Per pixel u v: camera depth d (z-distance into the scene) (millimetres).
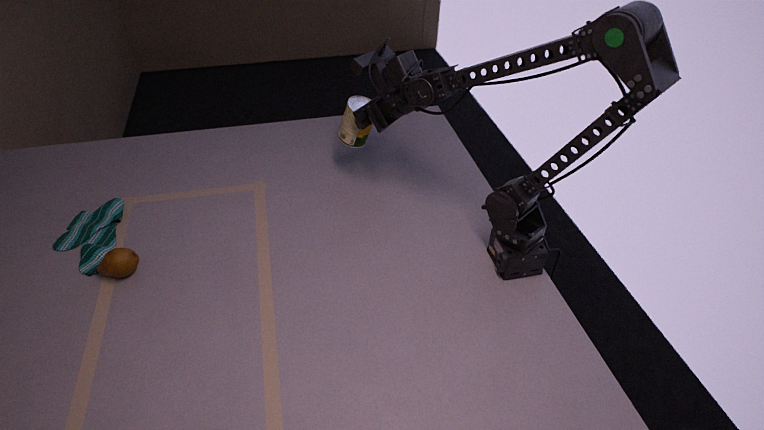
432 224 1199
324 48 3620
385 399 857
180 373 892
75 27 2334
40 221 1195
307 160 1398
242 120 2989
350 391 868
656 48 738
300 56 3618
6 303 1007
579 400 859
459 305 1014
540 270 1068
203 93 3243
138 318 982
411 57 1065
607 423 829
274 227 1186
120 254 1026
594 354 929
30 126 1764
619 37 695
